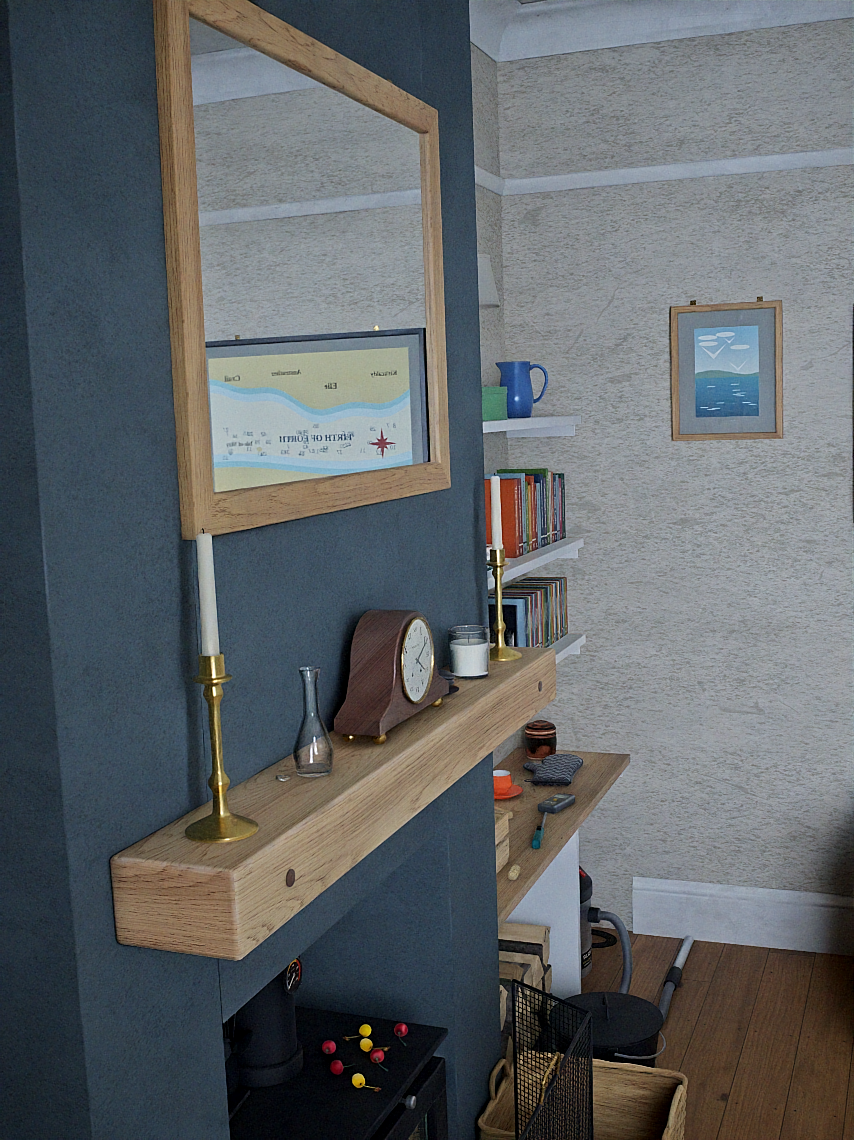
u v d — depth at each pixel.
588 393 4.119
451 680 2.255
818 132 3.762
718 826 4.155
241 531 1.770
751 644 4.039
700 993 3.824
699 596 4.078
